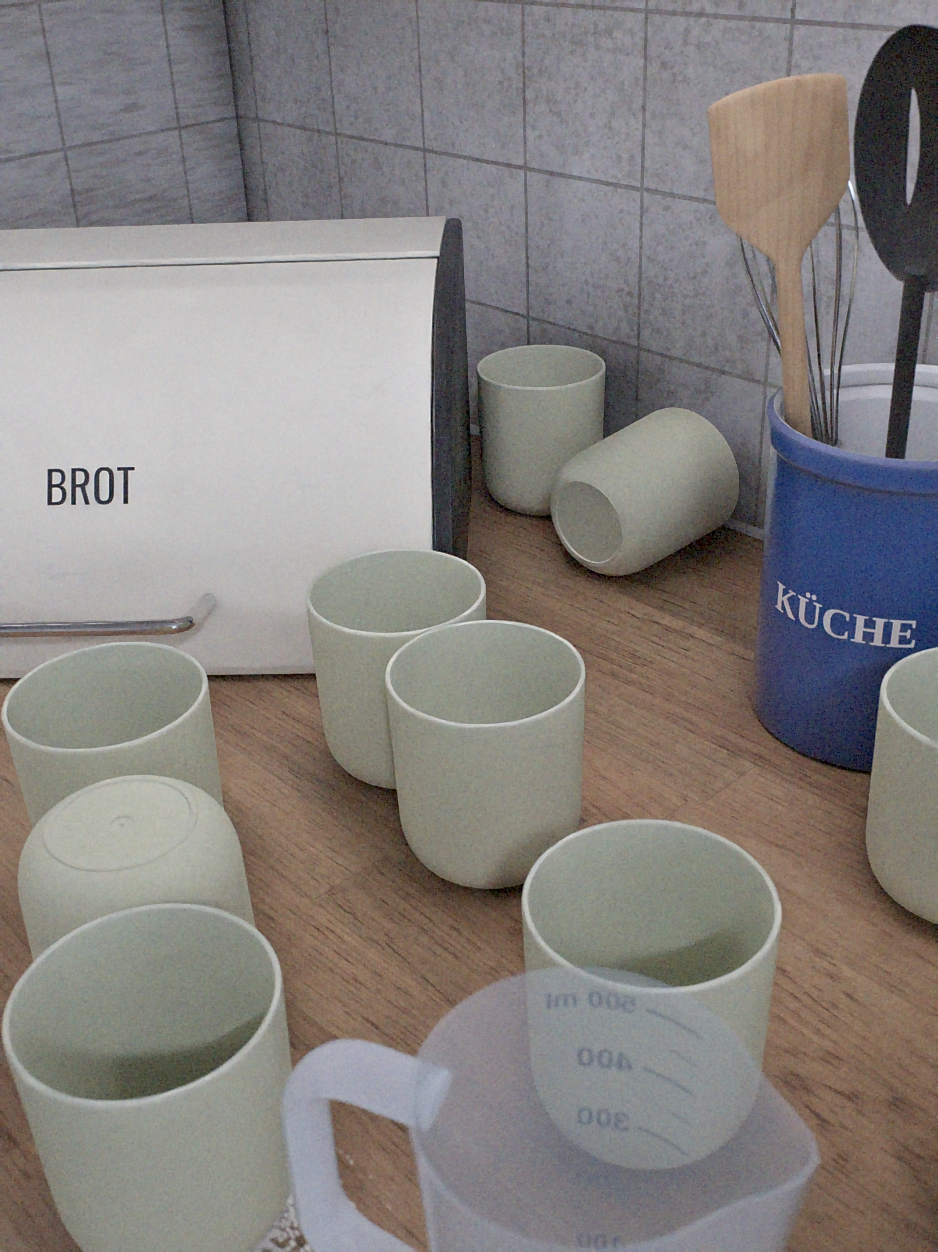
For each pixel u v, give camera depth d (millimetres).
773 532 640
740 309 815
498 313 971
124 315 760
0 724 718
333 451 716
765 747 674
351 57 985
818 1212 449
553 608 801
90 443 724
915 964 543
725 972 490
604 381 881
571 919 488
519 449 874
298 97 1046
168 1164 394
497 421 874
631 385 903
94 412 728
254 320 751
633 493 783
